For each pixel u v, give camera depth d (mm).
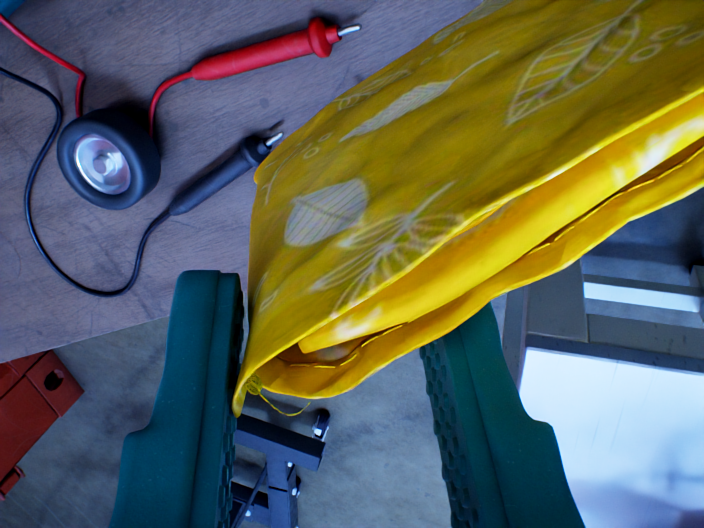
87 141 381
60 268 500
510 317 1108
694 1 102
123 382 1955
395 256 90
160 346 1823
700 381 374
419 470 1809
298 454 1684
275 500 1820
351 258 100
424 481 1828
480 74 130
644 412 396
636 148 95
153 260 469
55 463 2308
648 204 101
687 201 1209
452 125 115
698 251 1255
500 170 92
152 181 390
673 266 1285
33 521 2594
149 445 90
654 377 381
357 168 132
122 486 86
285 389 109
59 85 410
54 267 497
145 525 82
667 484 422
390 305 101
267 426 1724
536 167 87
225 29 361
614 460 423
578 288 450
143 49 381
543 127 95
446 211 92
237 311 111
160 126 406
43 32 393
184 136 405
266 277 117
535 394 412
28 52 403
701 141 105
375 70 350
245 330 1700
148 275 479
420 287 99
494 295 104
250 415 1880
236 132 394
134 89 397
